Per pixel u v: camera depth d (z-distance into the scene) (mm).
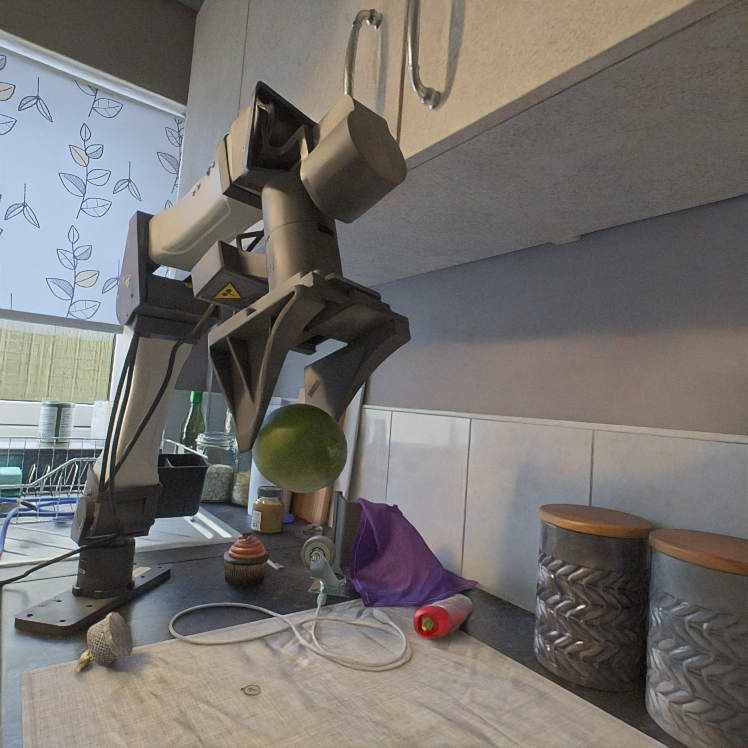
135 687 435
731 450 511
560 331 694
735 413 518
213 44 1114
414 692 460
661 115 394
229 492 1207
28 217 1170
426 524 858
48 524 939
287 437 319
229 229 485
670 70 344
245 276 415
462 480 802
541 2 376
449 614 562
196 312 564
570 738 411
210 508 1125
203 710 411
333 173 332
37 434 1266
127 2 1276
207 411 1335
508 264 779
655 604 459
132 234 538
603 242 655
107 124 1272
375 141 336
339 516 837
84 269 1239
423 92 453
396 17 532
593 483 626
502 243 721
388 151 345
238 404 342
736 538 486
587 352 658
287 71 758
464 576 778
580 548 507
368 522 774
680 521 542
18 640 502
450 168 508
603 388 635
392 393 981
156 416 577
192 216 486
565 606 511
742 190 507
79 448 1200
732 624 403
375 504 785
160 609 596
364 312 343
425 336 920
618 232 640
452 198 580
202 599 633
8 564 693
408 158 492
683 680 420
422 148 474
